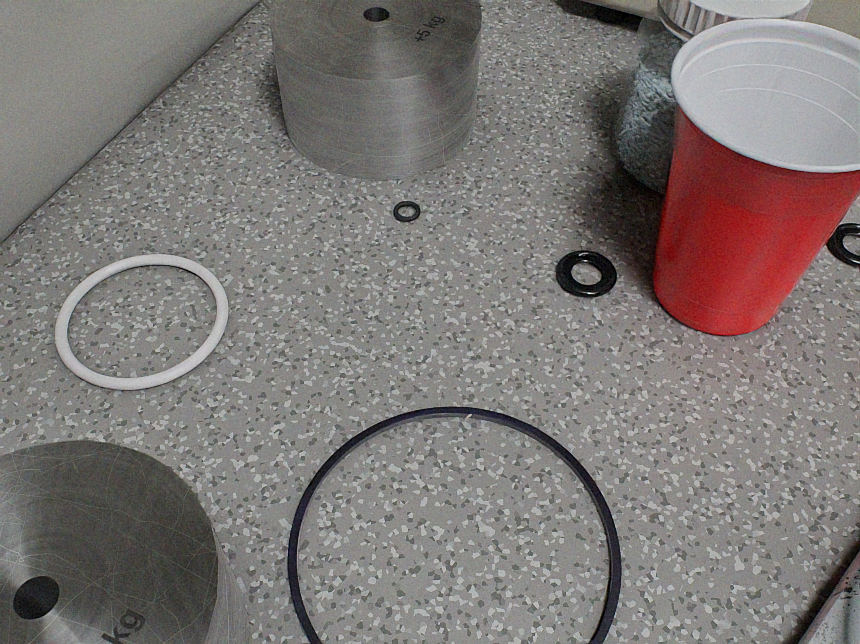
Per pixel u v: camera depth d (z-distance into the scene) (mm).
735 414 379
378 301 415
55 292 416
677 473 360
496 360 395
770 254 349
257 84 517
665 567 335
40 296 414
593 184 468
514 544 340
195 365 387
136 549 270
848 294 422
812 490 356
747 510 350
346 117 436
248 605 324
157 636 254
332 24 444
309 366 391
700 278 375
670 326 408
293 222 447
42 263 427
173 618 257
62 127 451
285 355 395
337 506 349
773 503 352
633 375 391
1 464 288
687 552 339
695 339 404
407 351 397
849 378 391
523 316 411
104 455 291
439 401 381
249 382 385
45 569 266
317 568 333
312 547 338
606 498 353
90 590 262
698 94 369
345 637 317
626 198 461
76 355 393
